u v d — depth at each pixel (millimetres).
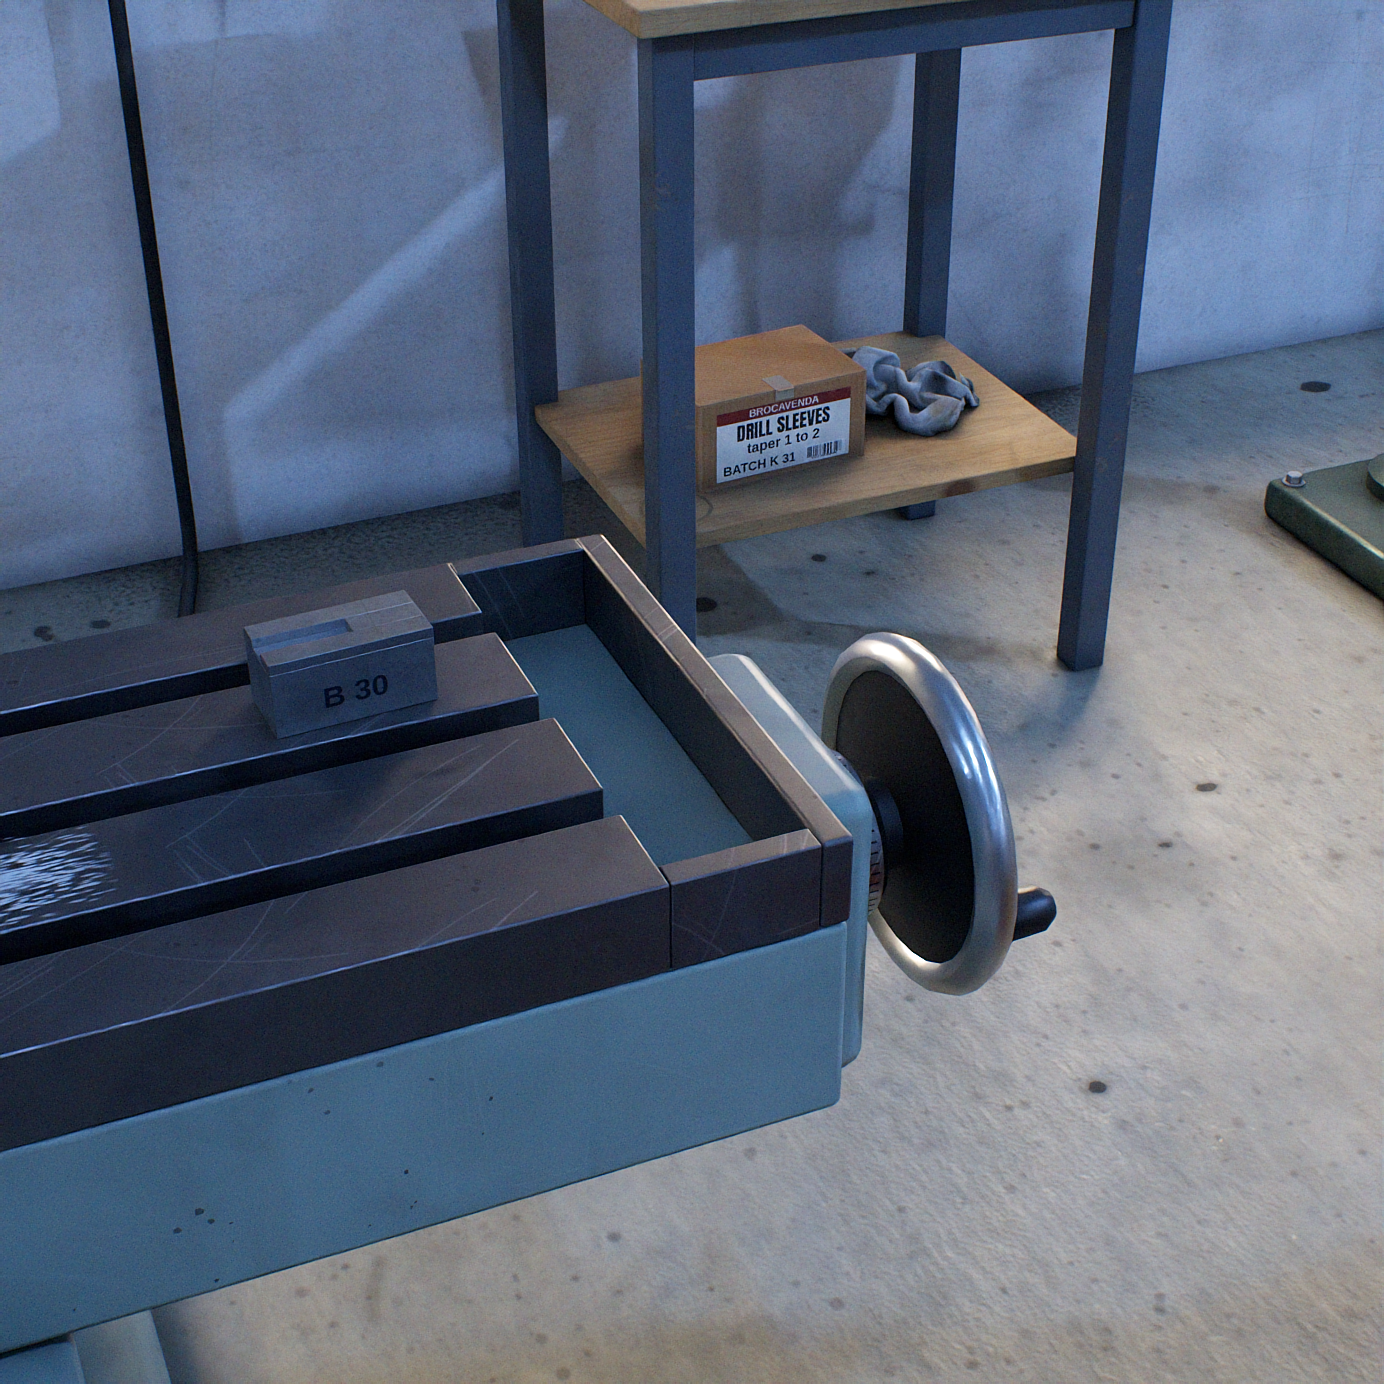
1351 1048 1937
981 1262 1727
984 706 2419
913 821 851
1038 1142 1841
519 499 2847
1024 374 3101
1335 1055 1930
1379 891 2131
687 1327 1672
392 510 2810
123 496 2654
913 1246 1742
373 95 2532
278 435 2696
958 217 2929
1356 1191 1788
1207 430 3016
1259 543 2738
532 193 2367
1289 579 2659
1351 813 2243
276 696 754
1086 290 3071
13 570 2645
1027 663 2496
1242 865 2168
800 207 2827
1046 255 3015
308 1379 1630
